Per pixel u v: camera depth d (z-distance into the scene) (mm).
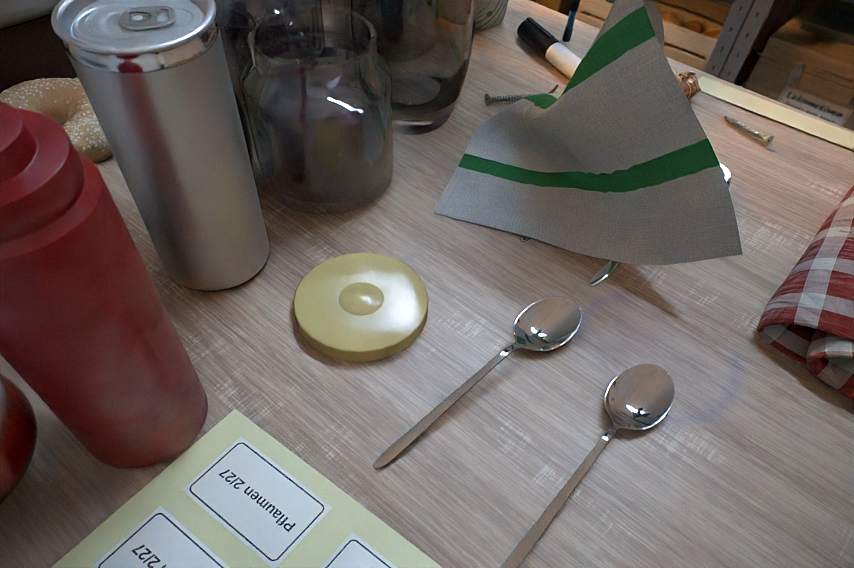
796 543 295
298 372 341
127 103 267
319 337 343
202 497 297
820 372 342
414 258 394
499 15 556
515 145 459
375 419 326
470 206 422
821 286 351
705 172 345
